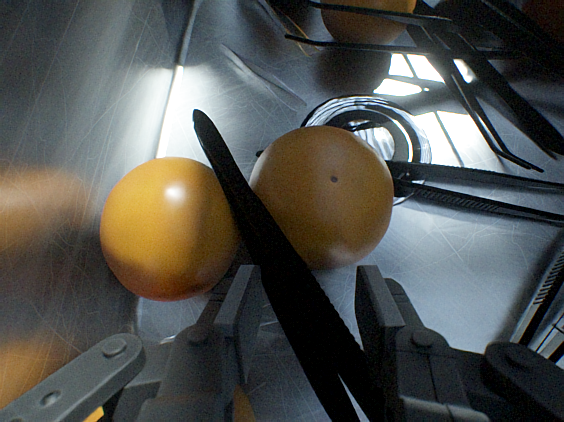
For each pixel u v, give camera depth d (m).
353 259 0.124
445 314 0.146
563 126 0.184
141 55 0.182
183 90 0.220
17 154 0.099
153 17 0.196
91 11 0.138
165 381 0.052
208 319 0.079
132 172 0.119
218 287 0.096
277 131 0.198
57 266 0.113
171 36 0.223
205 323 0.070
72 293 0.119
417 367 0.054
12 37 0.100
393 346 0.063
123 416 0.058
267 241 0.104
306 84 0.213
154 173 0.114
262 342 0.148
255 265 0.104
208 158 0.133
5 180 0.095
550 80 0.200
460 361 0.060
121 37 0.161
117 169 0.156
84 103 0.133
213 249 0.116
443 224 0.165
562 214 0.161
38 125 0.108
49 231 0.110
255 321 0.095
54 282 0.111
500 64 0.209
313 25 0.239
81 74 0.131
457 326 0.143
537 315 0.130
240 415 0.100
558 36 0.190
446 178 0.176
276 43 0.233
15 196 0.098
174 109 0.214
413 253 0.160
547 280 0.141
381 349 0.070
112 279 0.145
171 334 0.153
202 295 0.160
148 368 0.061
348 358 0.083
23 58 0.103
